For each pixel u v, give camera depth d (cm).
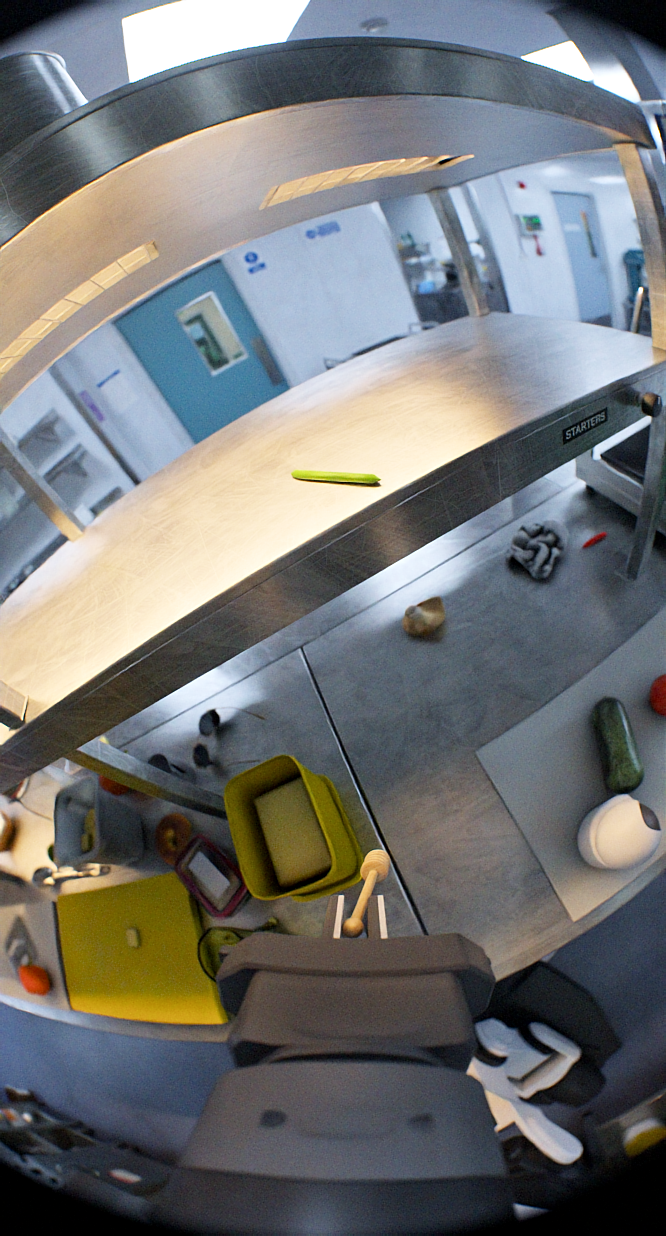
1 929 50.4
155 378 233.6
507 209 188.3
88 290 25.0
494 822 42.9
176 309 204.9
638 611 51.0
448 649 63.9
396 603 75.3
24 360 28.3
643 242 16.9
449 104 7.7
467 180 30.2
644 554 49.2
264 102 6.5
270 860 47.7
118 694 28.7
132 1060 65.9
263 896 38.6
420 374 39.8
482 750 49.4
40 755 30.2
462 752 51.6
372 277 223.2
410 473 26.2
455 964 9.4
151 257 25.5
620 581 55.9
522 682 54.2
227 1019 32.3
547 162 143.2
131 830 58.6
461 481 26.8
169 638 27.0
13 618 48.9
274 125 8.9
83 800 60.1
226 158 11.4
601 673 47.6
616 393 25.4
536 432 25.9
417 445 28.5
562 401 25.2
